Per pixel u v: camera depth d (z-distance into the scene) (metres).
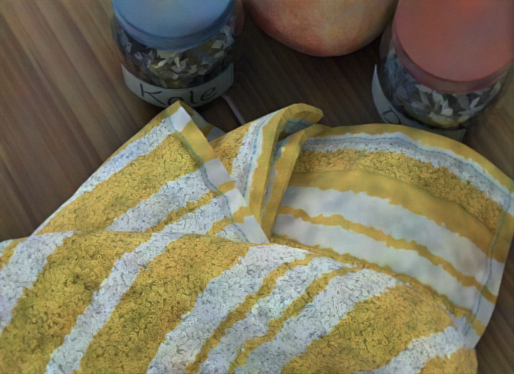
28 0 0.709
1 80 0.695
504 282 0.664
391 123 0.666
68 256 0.597
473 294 0.640
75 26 0.705
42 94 0.693
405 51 0.608
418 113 0.649
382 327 0.584
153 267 0.592
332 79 0.696
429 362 0.583
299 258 0.598
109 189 0.643
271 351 0.599
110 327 0.592
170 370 0.593
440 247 0.633
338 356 0.592
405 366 0.581
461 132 0.650
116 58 0.666
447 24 0.613
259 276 0.590
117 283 0.592
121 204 0.634
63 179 0.679
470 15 0.614
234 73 0.674
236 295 0.589
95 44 0.702
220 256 0.594
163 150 0.646
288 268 0.593
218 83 0.663
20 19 0.706
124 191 0.639
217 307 0.591
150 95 0.666
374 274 0.601
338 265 0.601
